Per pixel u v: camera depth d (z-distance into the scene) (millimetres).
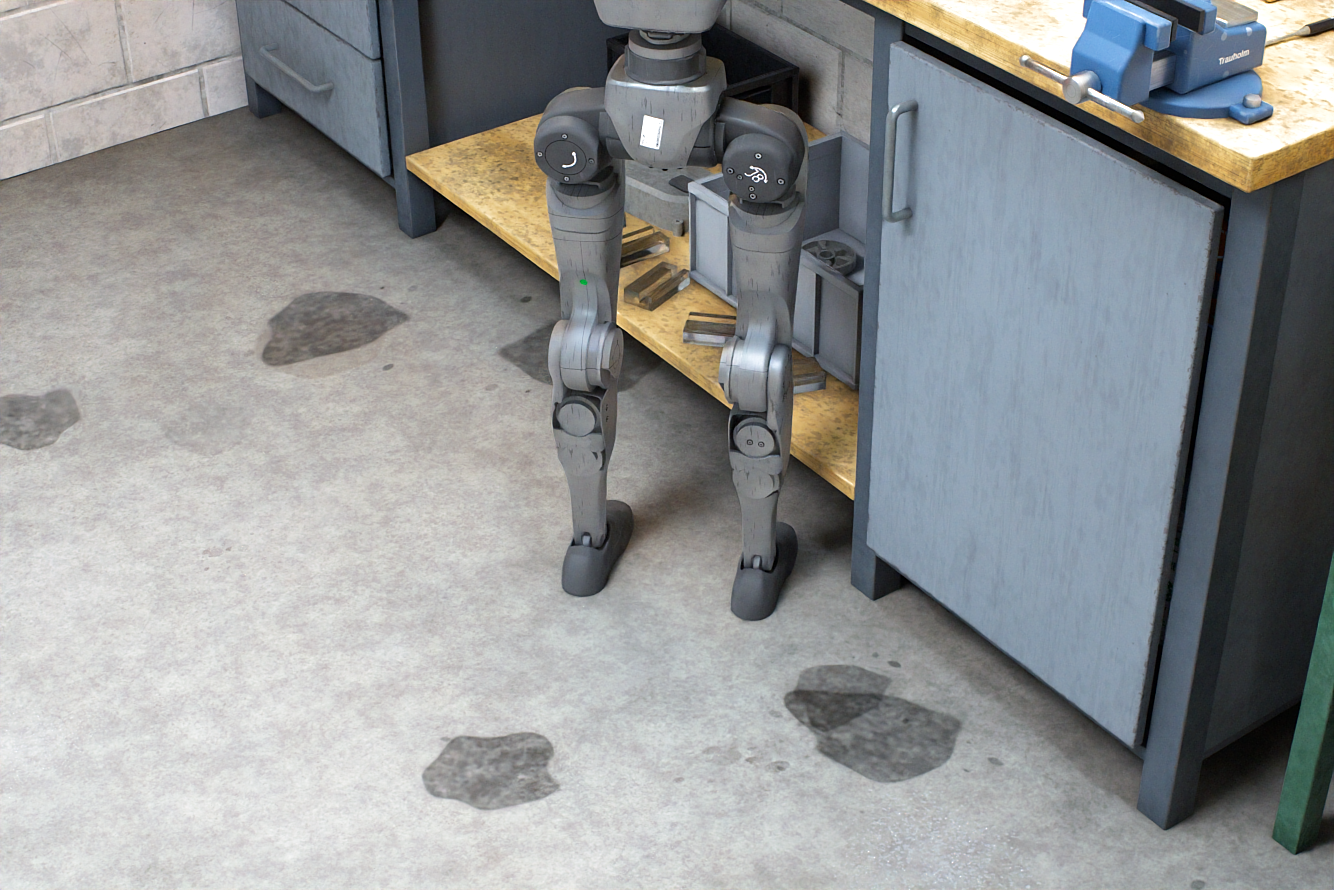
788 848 2518
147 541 3025
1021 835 2529
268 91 4056
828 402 3000
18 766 2642
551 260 3338
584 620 2871
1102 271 2246
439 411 3290
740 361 2680
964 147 2364
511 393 3329
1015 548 2548
